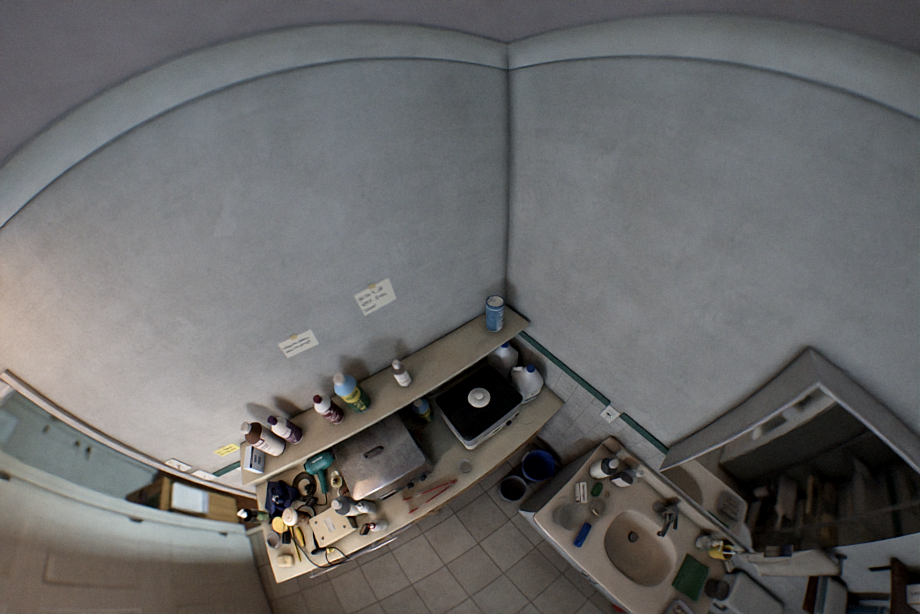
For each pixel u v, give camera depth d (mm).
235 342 481
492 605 743
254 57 204
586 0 197
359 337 790
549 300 966
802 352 204
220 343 446
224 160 289
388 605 717
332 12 198
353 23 252
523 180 790
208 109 209
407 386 879
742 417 322
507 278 1151
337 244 584
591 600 663
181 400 382
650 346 619
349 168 498
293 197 444
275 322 554
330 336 708
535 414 1127
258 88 256
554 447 1492
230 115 249
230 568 502
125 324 216
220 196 319
